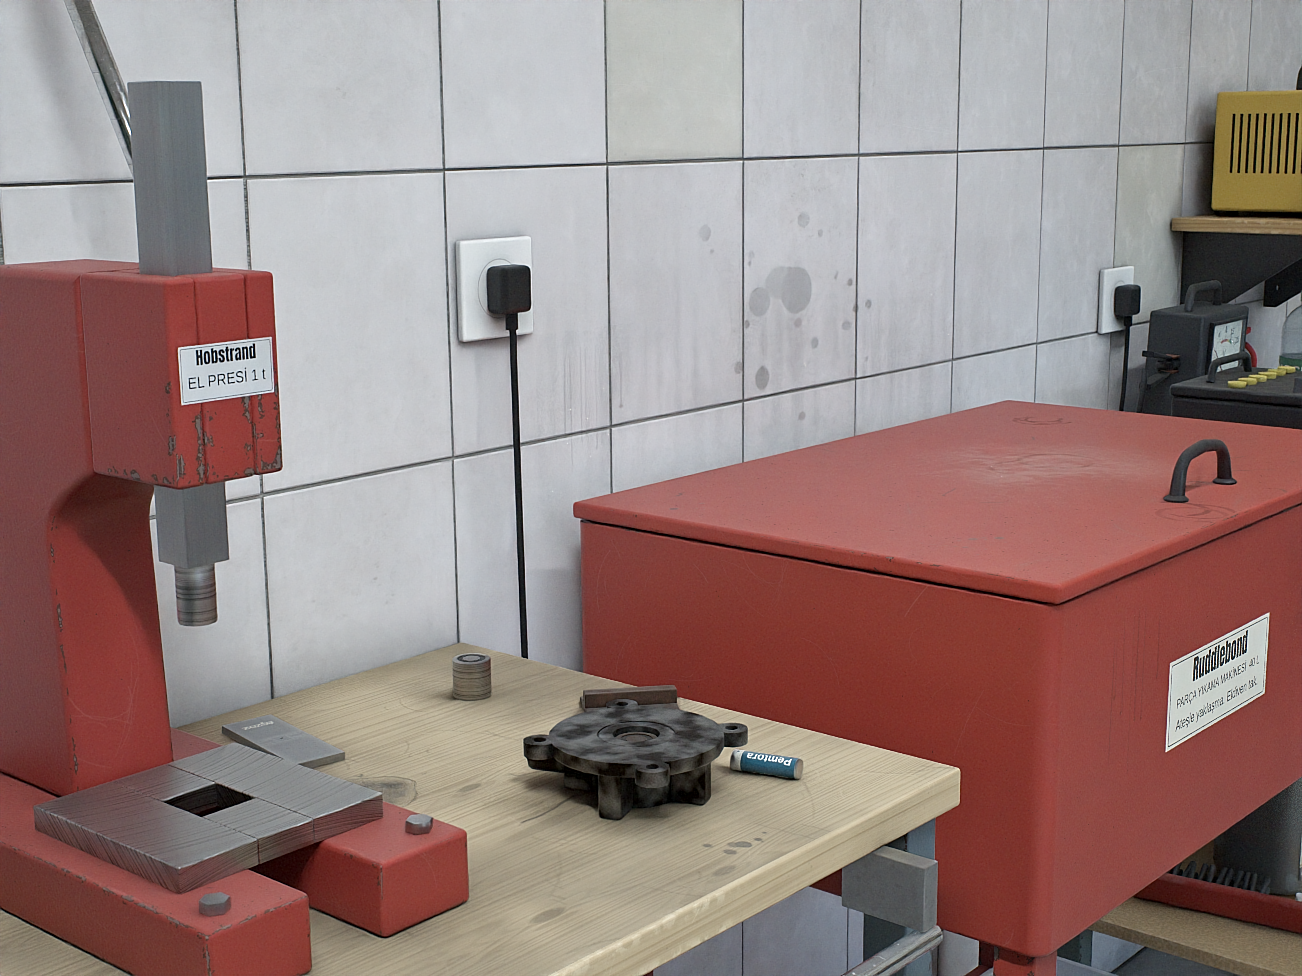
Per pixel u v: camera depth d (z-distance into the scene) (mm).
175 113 952
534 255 1585
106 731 1081
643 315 1704
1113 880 1434
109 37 1246
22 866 1013
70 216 1240
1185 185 2546
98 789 1059
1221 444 1621
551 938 997
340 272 1424
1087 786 1377
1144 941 2276
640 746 1178
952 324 2123
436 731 1339
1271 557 1598
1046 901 1354
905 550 1403
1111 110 2352
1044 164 2238
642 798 1184
